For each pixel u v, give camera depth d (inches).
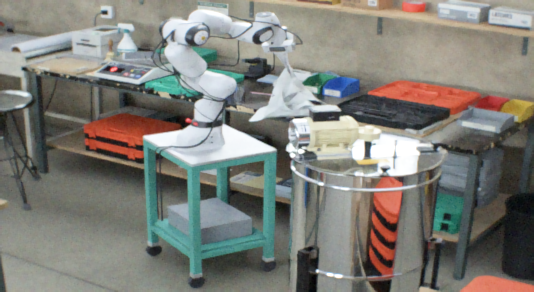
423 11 184.69
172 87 189.00
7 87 263.07
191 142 161.89
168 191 211.20
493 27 171.61
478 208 183.56
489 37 182.80
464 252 167.61
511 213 166.33
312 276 122.96
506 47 181.66
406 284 122.74
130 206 202.46
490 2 179.92
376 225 116.94
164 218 196.57
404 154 120.63
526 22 169.23
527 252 166.90
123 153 207.74
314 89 188.81
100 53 212.74
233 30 164.38
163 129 210.18
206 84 158.62
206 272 172.78
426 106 175.10
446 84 191.61
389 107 174.14
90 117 249.31
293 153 123.87
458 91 185.90
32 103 196.79
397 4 190.76
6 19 253.46
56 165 226.15
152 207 174.27
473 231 173.29
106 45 213.50
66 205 202.24
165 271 172.83
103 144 210.22
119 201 205.05
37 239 184.97
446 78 191.11
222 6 213.64
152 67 196.55
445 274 172.71
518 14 169.54
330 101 183.68
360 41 198.53
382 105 175.86
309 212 119.67
